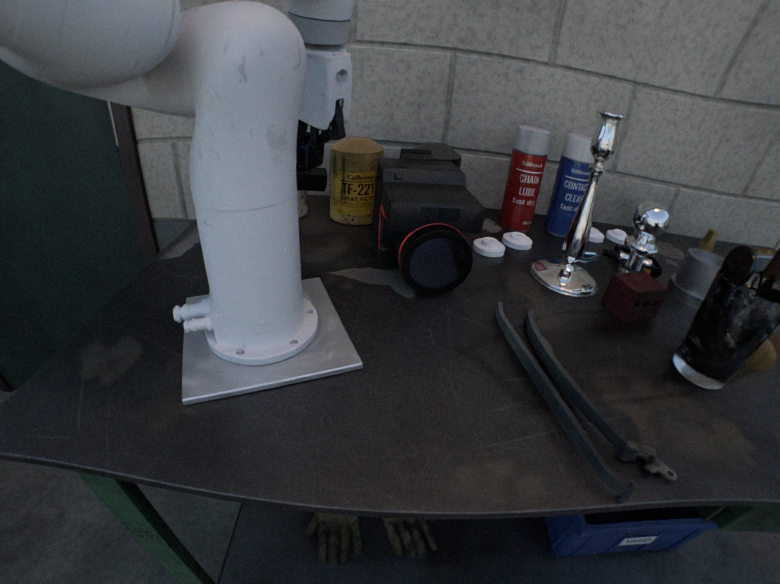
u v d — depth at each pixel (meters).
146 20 0.174
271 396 0.345
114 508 0.390
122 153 0.762
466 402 0.354
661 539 0.746
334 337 0.410
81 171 0.796
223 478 0.269
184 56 0.231
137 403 0.318
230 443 0.297
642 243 0.517
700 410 0.346
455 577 0.759
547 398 0.348
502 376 0.386
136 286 0.481
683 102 0.669
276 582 0.726
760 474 0.281
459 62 0.668
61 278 0.975
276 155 0.286
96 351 0.368
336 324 0.429
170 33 0.190
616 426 0.330
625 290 0.470
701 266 0.509
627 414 0.343
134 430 0.293
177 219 0.873
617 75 0.654
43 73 0.192
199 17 0.225
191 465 0.274
